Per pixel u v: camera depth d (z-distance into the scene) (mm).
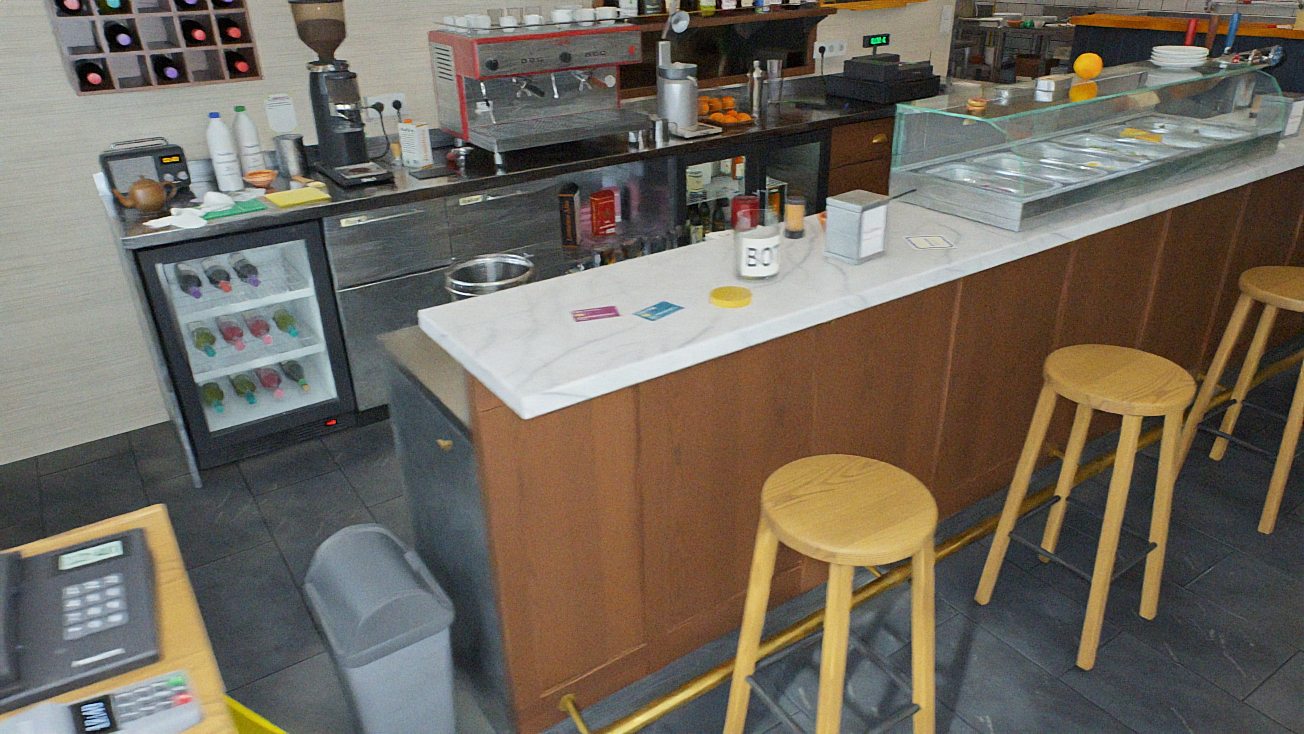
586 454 1792
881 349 2222
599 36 3498
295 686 2297
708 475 2023
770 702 1880
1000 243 1951
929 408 2439
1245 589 2559
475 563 1887
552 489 1774
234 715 1929
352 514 2973
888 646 2379
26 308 3173
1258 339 2893
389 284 3270
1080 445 2431
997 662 2322
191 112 3243
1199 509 2906
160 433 3489
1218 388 3335
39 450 3359
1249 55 3200
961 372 2444
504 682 1949
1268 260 3379
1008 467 2793
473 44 3234
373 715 1950
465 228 3362
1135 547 2736
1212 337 3315
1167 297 3015
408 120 3420
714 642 2276
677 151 3766
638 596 2035
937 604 2522
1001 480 2797
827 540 1584
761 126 4062
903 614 2488
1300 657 2323
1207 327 3284
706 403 1936
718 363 1913
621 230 4084
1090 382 2110
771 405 2061
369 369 3345
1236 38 5194
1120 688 2237
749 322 1589
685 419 1917
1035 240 1986
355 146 3351
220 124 3113
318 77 3226
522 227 3498
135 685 966
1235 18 3327
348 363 3344
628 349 1496
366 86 3554
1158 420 3359
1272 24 5196
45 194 3085
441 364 1920
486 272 1997
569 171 3505
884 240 1876
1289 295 2563
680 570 2086
